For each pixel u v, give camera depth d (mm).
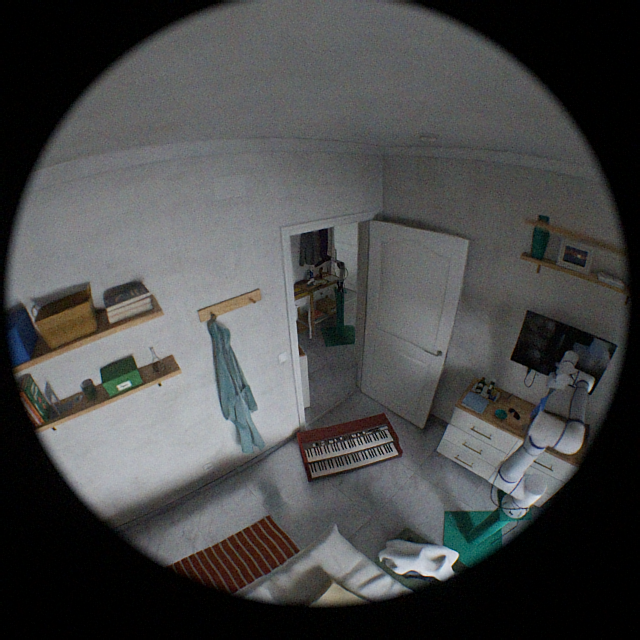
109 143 753
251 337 1913
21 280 823
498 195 1627
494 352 2007
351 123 1079
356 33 278
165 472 1693
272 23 243
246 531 1689
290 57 367
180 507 1823
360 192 2188
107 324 1054
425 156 1946
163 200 1240
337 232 5663
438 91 519
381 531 1682
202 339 1652
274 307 1971
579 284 1338
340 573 1015
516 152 1334
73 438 1146
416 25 235
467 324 2150
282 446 2551
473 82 410
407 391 2656
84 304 923
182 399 1661
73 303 1030
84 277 1066
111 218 1084
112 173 1011
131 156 1016
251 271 1752
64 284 997
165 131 827
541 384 1710
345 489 2088
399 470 2220
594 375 1208
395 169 2198
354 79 494
